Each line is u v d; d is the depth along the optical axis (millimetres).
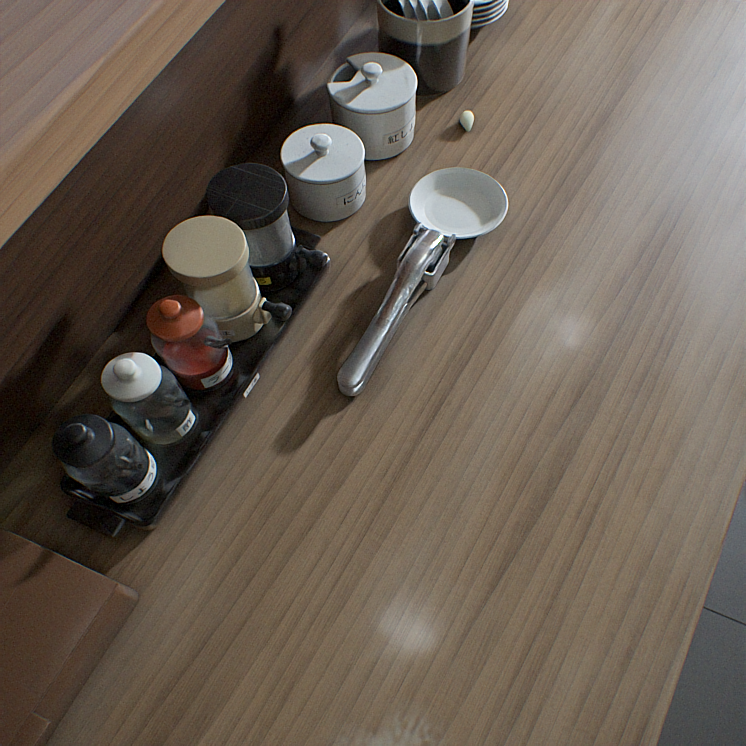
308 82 827
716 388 658
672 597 581
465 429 645
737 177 760
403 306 667
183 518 615
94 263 623
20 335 578
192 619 580
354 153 695
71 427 524
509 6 877
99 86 345
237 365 670
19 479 632
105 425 540
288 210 752
